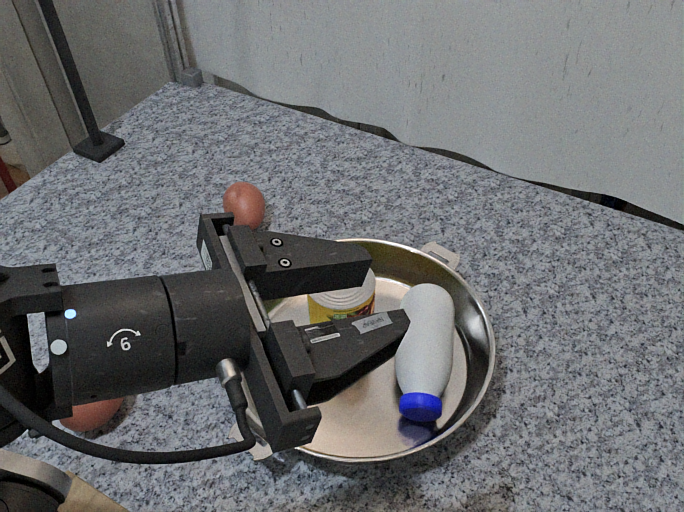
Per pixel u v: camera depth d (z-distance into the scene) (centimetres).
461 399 66.8
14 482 45.8
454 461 62.7
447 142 98.6
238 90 138.9
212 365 30.2
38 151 180.7
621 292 77.9
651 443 63.6
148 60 149.7
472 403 61.2
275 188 93.6
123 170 97.5
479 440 64.3
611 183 89.5
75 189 94.4
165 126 105.9
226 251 35.0
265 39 102.6
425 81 91.9
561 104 83.7
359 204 90.7
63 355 26.5
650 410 66.3
